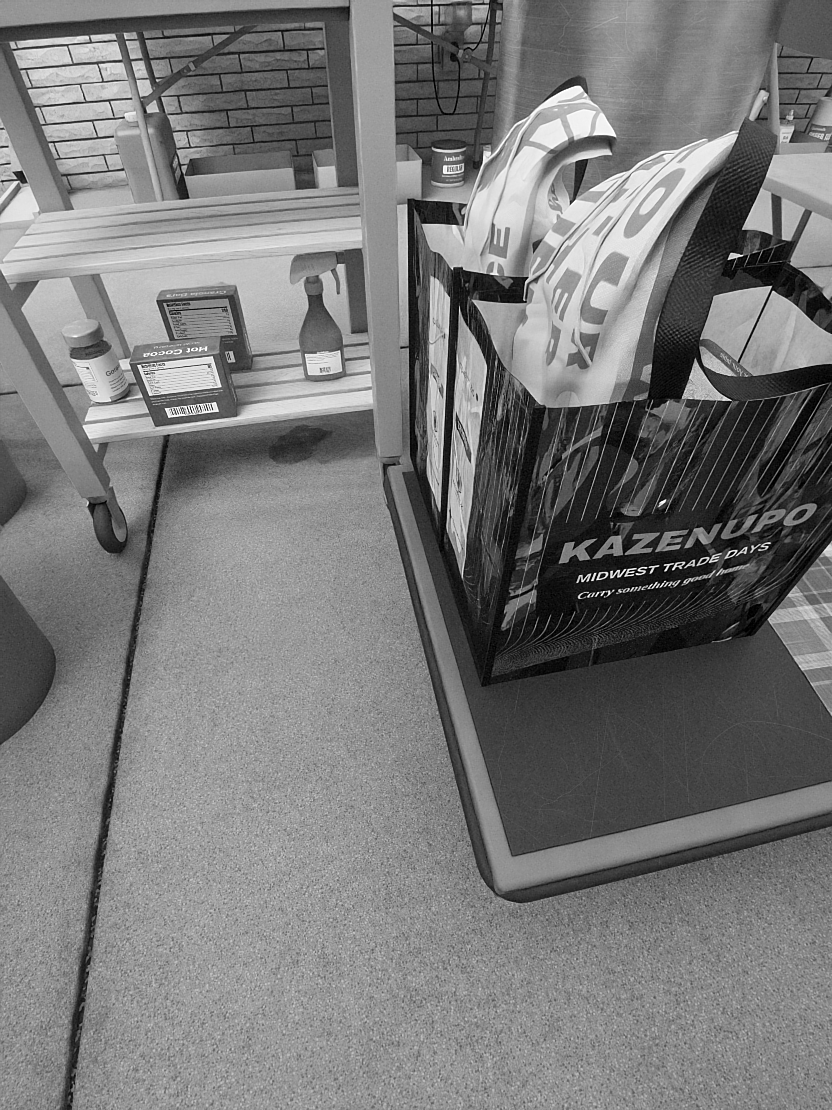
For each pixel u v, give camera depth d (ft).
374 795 2.359
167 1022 1.849
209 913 2.069
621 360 1.194
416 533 2.477
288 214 2.878
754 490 1.421
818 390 1.201
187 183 7.080
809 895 2.071
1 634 2.343
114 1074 1.755
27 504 3.625
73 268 2.468
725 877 2.122
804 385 1.331
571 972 1.932
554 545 1.434
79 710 2.635
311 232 2.722
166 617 2.997
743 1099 1.691
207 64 7.764
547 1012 1.858
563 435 1.160
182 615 3.005
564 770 1.754
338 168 3.145
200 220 2.844
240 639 2.897
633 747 1.800
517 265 1.679
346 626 2.944
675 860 1.618
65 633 2.934
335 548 3.321
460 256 2.131
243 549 3.325
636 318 1.146
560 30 2.293
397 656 2.817
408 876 2.149
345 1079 1.748
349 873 2.158
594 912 2.055
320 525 3.452
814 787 1.709
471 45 8.161
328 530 3.422
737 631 2.030
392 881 2.138
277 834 2.258
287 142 8.653
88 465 2.909
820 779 1.716
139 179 6.925
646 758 1.775
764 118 9.637
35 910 2.074
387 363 2.805
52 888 2.125
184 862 2.189
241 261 6.375
